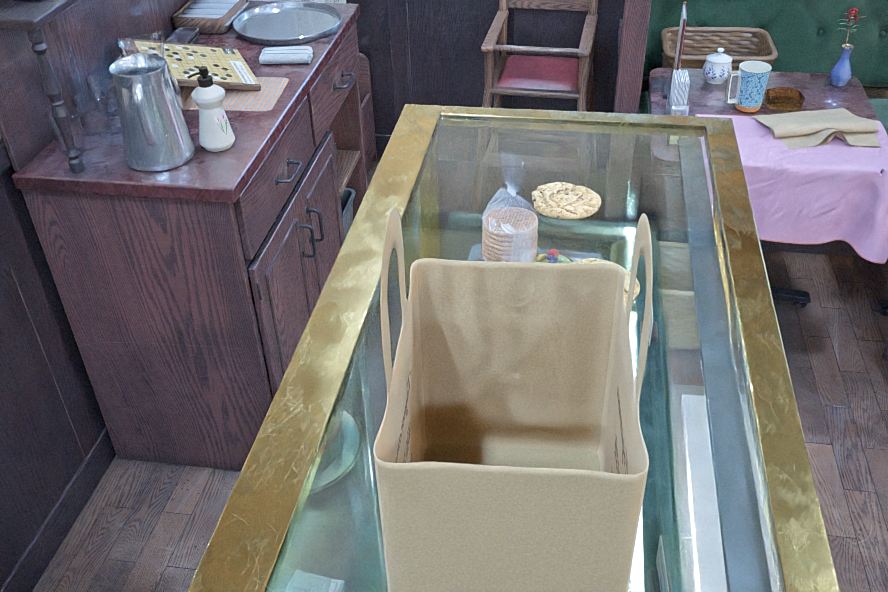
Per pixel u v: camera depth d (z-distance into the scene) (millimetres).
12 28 1643
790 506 732
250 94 2114
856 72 3007
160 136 1790
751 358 879
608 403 740
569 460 784
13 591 1962
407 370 655
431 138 1282
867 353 2611
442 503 534
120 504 2231
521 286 686
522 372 740
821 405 2446
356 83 2735
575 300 690
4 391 1886
